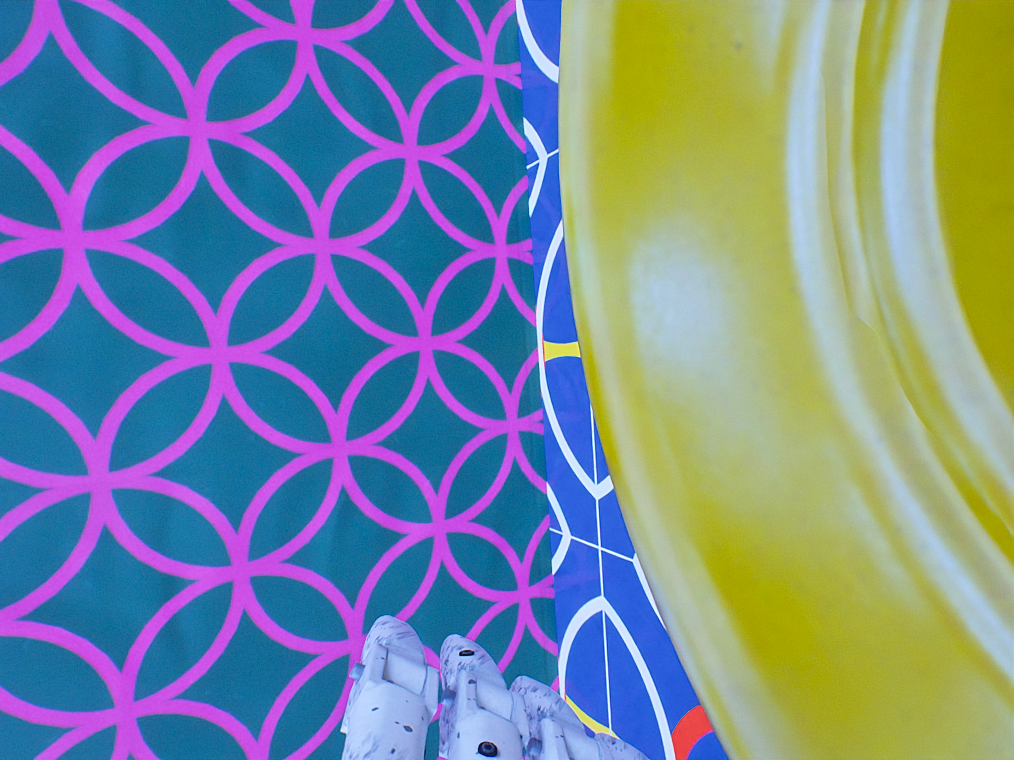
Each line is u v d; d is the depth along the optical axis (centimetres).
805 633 11.1
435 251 35.1
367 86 32.9
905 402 12.1
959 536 11.4
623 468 12.3
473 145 36.1
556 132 35.0
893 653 10.9
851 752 10.0
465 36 35.7
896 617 11.3
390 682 11.8
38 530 26.3
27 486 26.0
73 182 26.6
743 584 11.4
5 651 25.8
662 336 12.8
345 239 32.5
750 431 12.6
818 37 12.7
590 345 12.8
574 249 13.0
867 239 12.7
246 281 30.1
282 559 31.3
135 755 28.2
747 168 13.3
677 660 30.4
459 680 13.1
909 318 12.5
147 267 28.0
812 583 11.5
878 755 10.0
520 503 38.3
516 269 37.8
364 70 32.8
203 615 29.5
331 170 32.1
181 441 28.9
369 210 33.1
